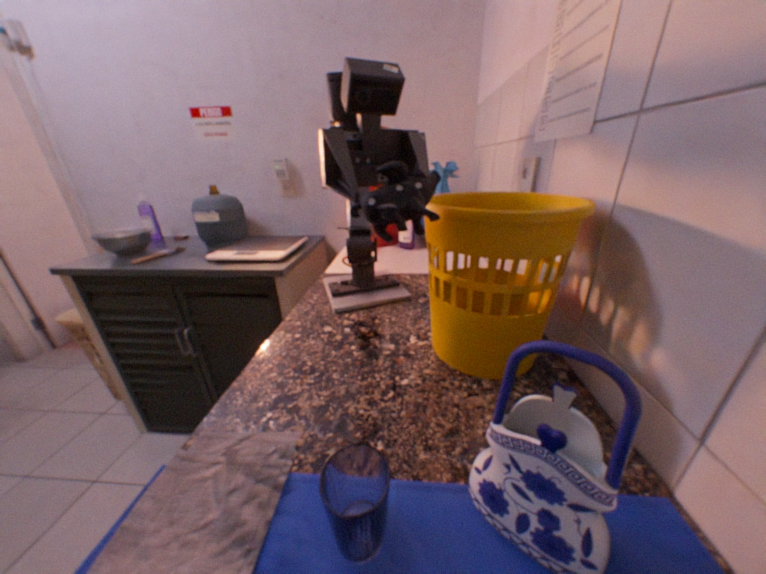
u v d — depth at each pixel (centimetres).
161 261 108.1
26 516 107.0
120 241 111.5
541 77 58.5
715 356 24.9
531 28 64.3
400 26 107.8
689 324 27.3
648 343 31.9
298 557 24.5
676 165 28.7
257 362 49.3
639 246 33.3
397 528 26.3
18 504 110.9
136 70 120.6
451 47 109.1
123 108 126.8
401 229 28.1
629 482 29.7
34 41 119.3
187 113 125.6
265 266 99.8
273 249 108.4
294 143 126.9
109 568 23.5
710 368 25.3
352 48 111.7
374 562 24.0
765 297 21.5
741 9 23.2
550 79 54.4
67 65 121.9
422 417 37.9
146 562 23.9
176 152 132.5
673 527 25.8
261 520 26.8
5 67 122.9
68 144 135.0
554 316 52.7
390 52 111.2
